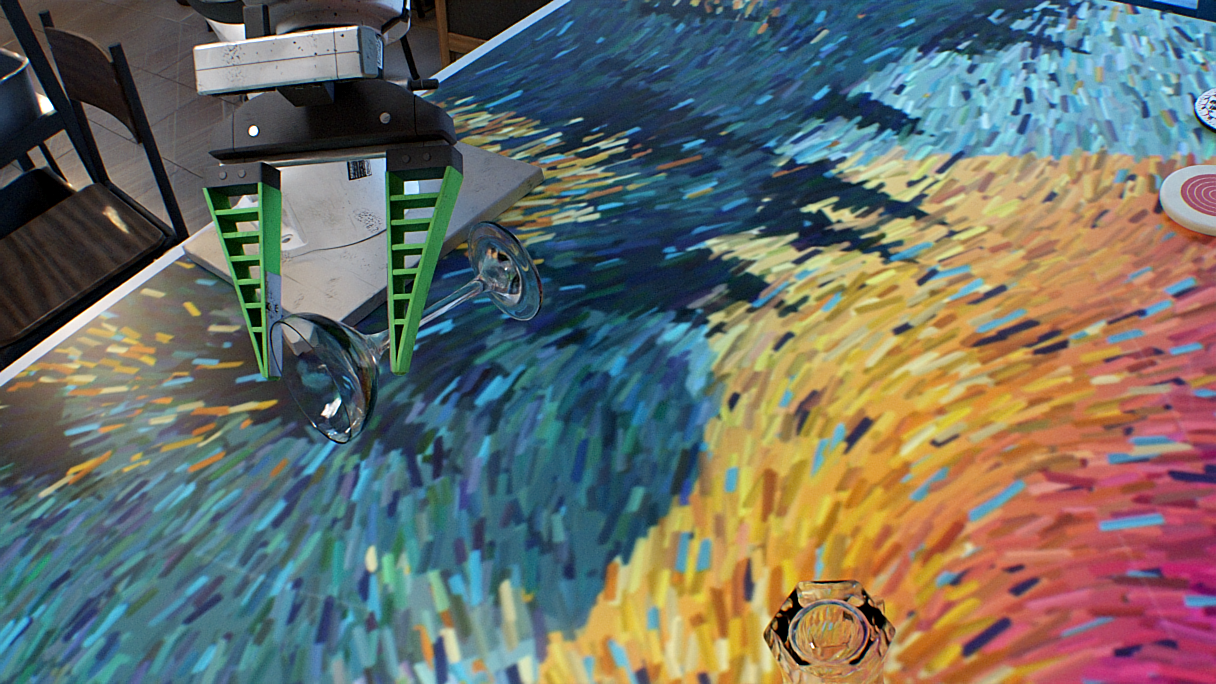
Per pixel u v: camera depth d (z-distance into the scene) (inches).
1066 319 31.75
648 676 25.59
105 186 81.10
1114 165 37.04
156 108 134.16
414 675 26.91
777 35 49.51
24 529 34.01
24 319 66.73
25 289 69.74
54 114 81.22
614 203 41.41
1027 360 30.83
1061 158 37.98
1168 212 34.21
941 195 37.71
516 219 41.95
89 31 167.43
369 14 22.65
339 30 19.96
